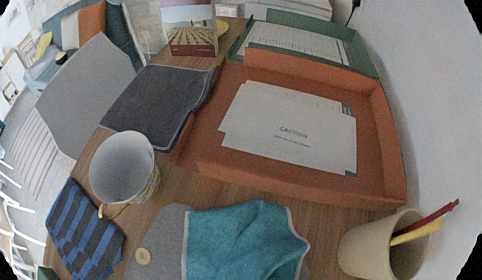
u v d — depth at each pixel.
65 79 0.367
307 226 0.201
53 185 0.909
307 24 0.461
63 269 0.138
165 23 0.323
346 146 0.255
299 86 0.330
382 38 0.333
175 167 0.246
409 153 0.217
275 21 0.487
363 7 0.430
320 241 0.189
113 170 0.201
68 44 1.137
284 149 0.253
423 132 0.188
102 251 0.166
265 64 0.343
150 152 0.190
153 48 1.546
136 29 1.379
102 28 1.047
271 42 0.417
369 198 0.168
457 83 0.107
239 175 0.199
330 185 0.225
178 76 0.343
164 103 0.303
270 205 0.200
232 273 0.149
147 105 0.301
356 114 0.294
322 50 0.407
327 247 0.184
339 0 0.711
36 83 1.065
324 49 0.411
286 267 0.168
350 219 0.201
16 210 0.685
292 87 0.328
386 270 0.089
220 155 0.252
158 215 0.205
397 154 0.205
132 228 0.196
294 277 0.161
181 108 0.296
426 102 0.184
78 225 0.179
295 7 0.592
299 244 0.171
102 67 0.492
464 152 0.092
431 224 0.058
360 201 0.181
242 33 0.454
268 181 0.192
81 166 0.240
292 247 0.166
